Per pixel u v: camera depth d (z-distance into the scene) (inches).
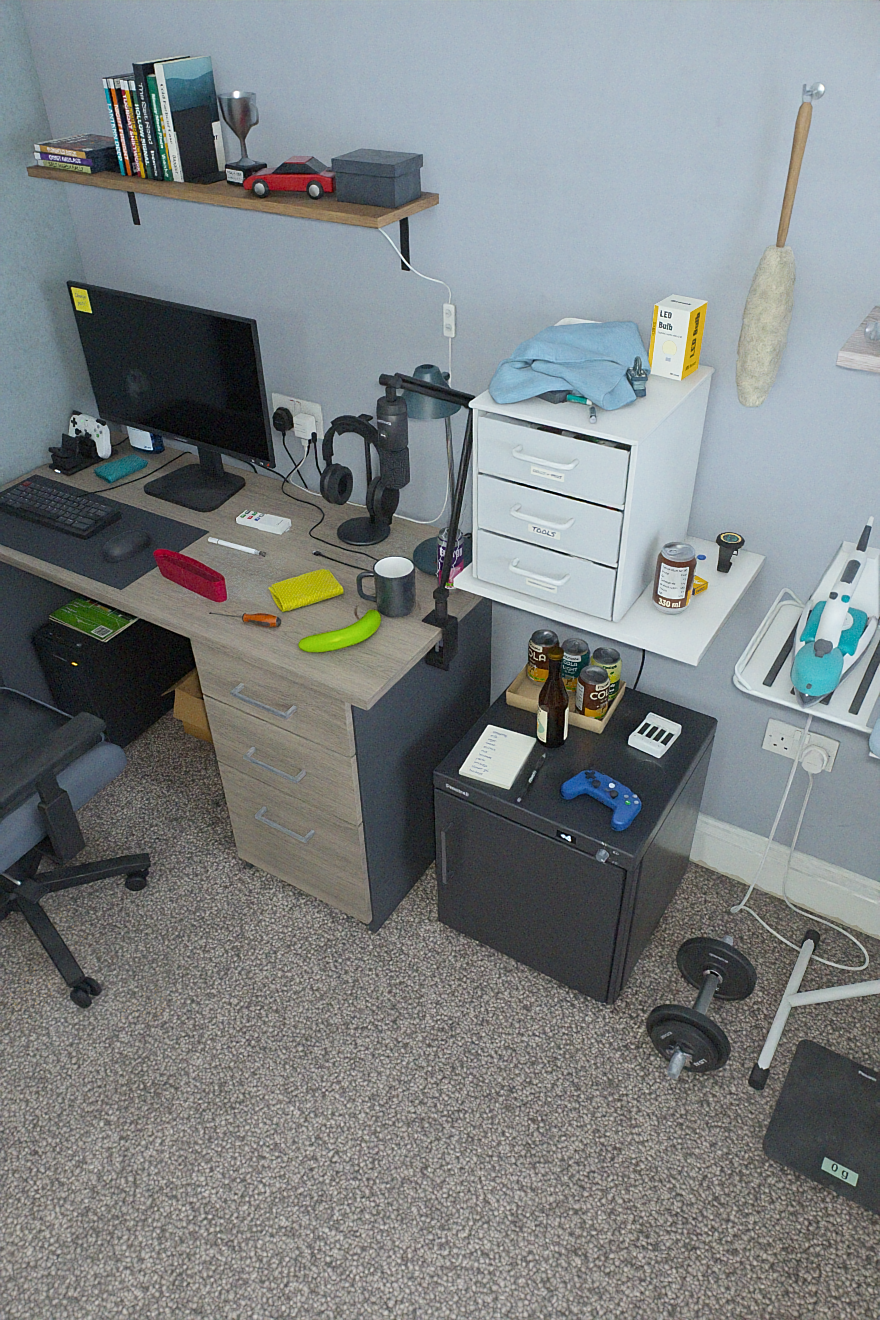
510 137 65.60
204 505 88.57
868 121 54.42
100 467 94.15
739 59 56.12
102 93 81.98
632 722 79.06
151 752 106.03
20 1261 66.24
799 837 85.06
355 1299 64.08
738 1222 67.40
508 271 70.94
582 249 67.11
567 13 59.64
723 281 63.24
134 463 94.74
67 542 84.49
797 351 63.13
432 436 82.87
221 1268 65.68
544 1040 78.42
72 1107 74.71
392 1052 77.83
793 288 59.81
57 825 71.54
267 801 82.75
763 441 67.58
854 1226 67.07
